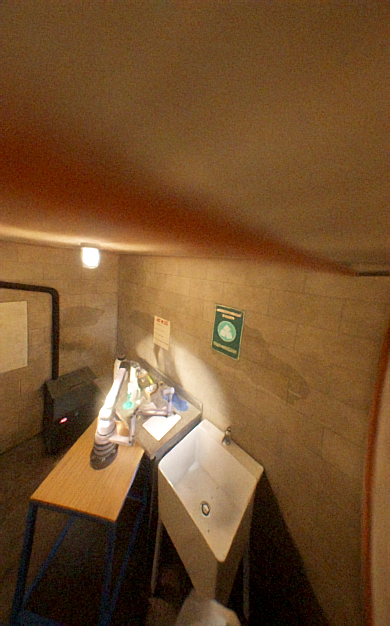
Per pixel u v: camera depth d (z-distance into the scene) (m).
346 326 1.118
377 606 0.826
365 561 0.667
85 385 2.444
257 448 1.532
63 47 0.093
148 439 1.582
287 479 1.400
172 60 0.091
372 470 0.625
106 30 0.085
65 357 2.646
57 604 1.540
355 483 1.162
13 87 0.118
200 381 1.909
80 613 1.511
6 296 2.139
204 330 1.842
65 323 2.575
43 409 2.578
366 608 0.684
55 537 1.780
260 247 0.124
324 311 1.180
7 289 2.136
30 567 1.668
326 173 0.172
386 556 0.638
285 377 1.353
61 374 2.649
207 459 1.721
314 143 0.135
